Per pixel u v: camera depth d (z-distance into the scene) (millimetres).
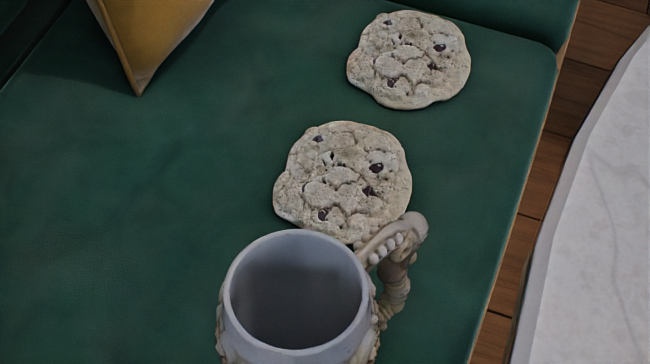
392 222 429
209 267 552
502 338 1036
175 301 538
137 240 563
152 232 567
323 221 562
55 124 618
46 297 538
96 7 594
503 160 605
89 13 685
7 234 564
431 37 657
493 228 575
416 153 607
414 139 614
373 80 633
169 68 651
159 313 533
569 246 235
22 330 524
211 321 530
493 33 679
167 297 539
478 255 562
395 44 656
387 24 667
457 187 591
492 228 575
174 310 534
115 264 552
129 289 542
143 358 515
